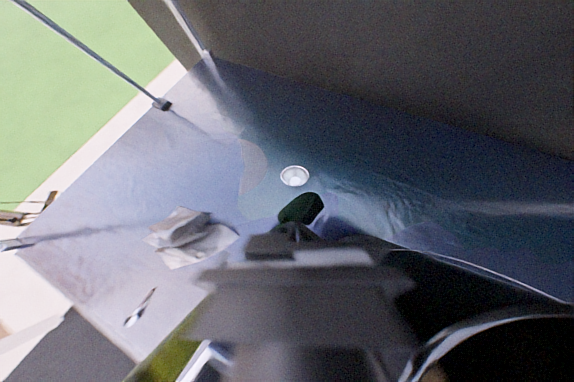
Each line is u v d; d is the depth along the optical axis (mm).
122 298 347
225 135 427
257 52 451
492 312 80
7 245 385
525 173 329
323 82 451
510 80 271
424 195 338
